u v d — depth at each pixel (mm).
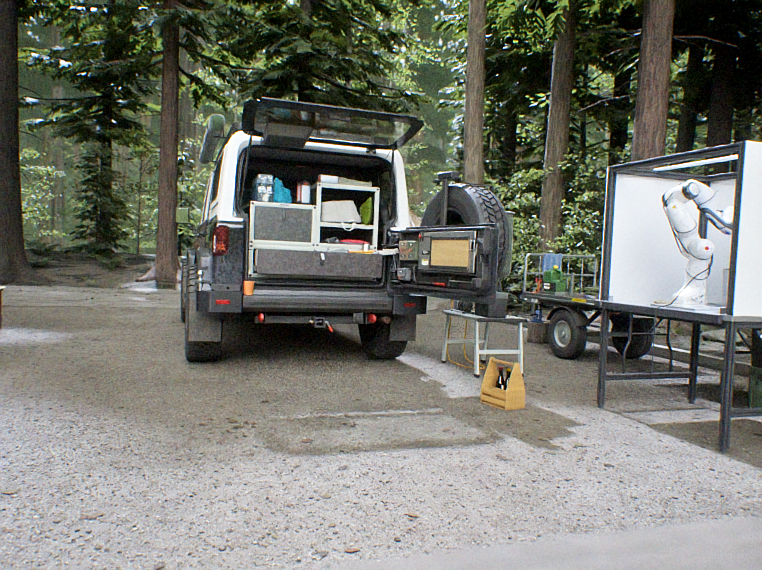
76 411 3429
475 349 4937
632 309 3727
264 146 4574
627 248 4094
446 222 4463
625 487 2592
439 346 6594
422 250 4301
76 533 1985
